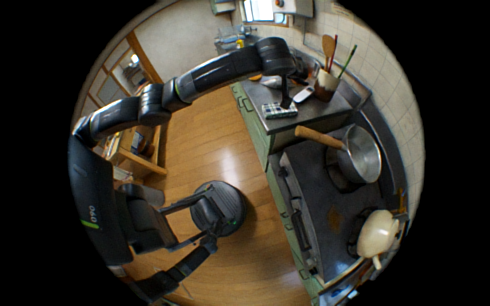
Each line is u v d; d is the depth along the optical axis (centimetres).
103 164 11.5
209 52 189.3
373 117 27.1
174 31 94.6
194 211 84.9
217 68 15.3
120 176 68.9
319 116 39.1
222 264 81.0
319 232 24.8
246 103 71.5
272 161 53.7
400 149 13.1
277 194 69.8
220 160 128.2
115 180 139.1
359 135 25.8
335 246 20.9
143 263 67.6
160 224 34.3
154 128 138.9
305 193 30.6
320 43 33.1
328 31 20.1
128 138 70.8
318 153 34.8
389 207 17.5
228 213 82.1
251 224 98.0
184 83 16.8
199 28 116.0
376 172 18.5
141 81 269.4
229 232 75.8
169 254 84.7
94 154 8.3
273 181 70.4
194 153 136.4
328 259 19.3
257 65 14.6
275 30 57.5
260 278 69.5
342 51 23.9
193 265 25.8
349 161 21.5
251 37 103.1
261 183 112.9
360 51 13.1
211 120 154.2
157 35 78.2
